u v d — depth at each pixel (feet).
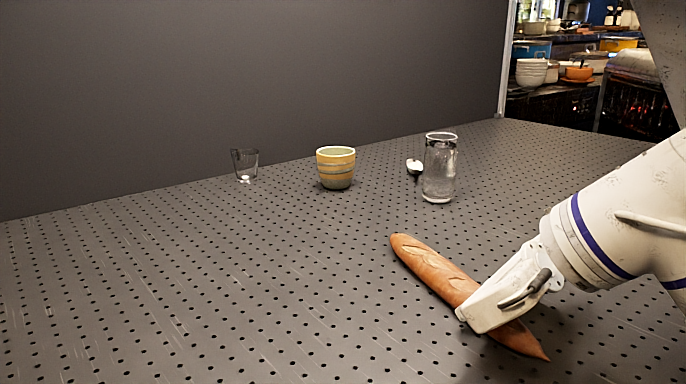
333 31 4.080
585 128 8.422
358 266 2.383
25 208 3.011
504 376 1.642
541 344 1.801
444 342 1.818
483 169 3.888
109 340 1.849
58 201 3.117
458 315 1.864
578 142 4.695
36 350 1.797
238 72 3.646
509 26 5.535
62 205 3.139
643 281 2.222
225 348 1.797
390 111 4.767
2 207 2.932
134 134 3.297
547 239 1.574
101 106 3.119
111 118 3.177
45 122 2.948
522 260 1.698
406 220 2.925
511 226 2.822
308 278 2.277
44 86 2.893
